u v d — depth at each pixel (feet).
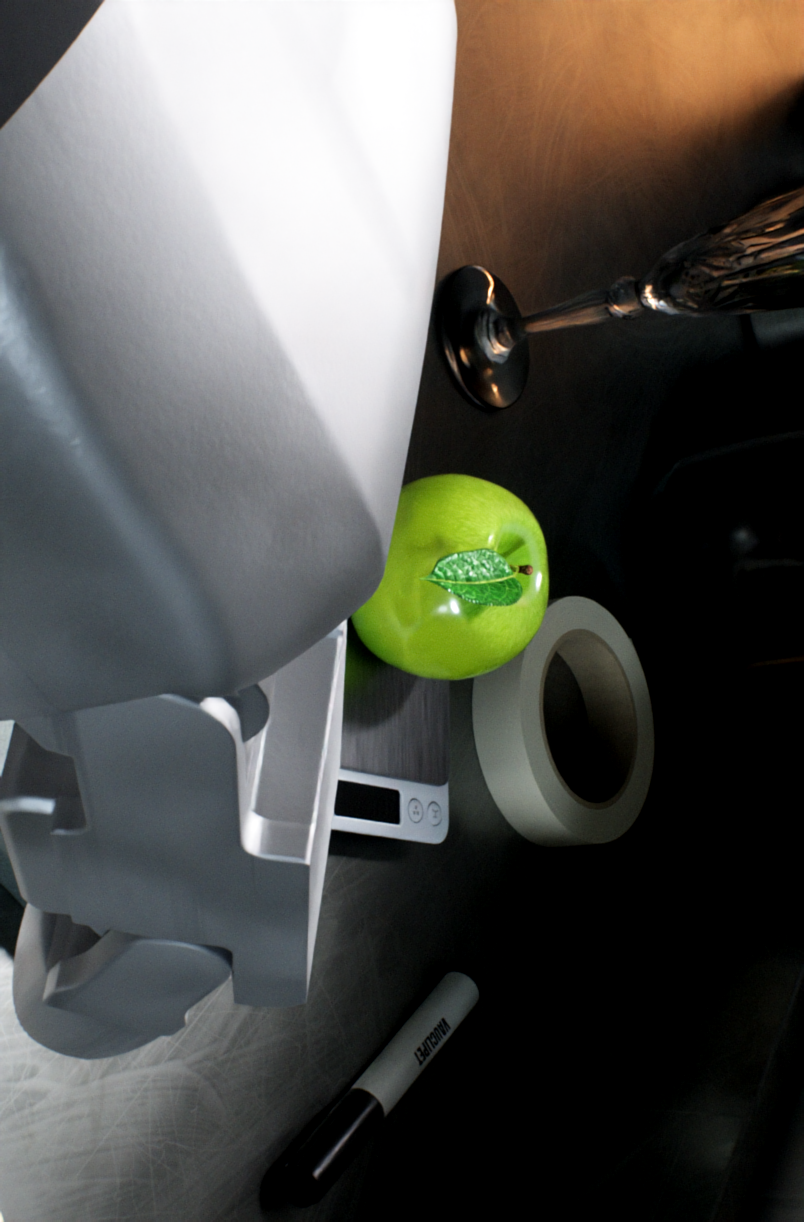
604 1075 2.733
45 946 0.641
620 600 3.096
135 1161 2.101
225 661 0.415
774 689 3.328
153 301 0.365
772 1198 2.523
